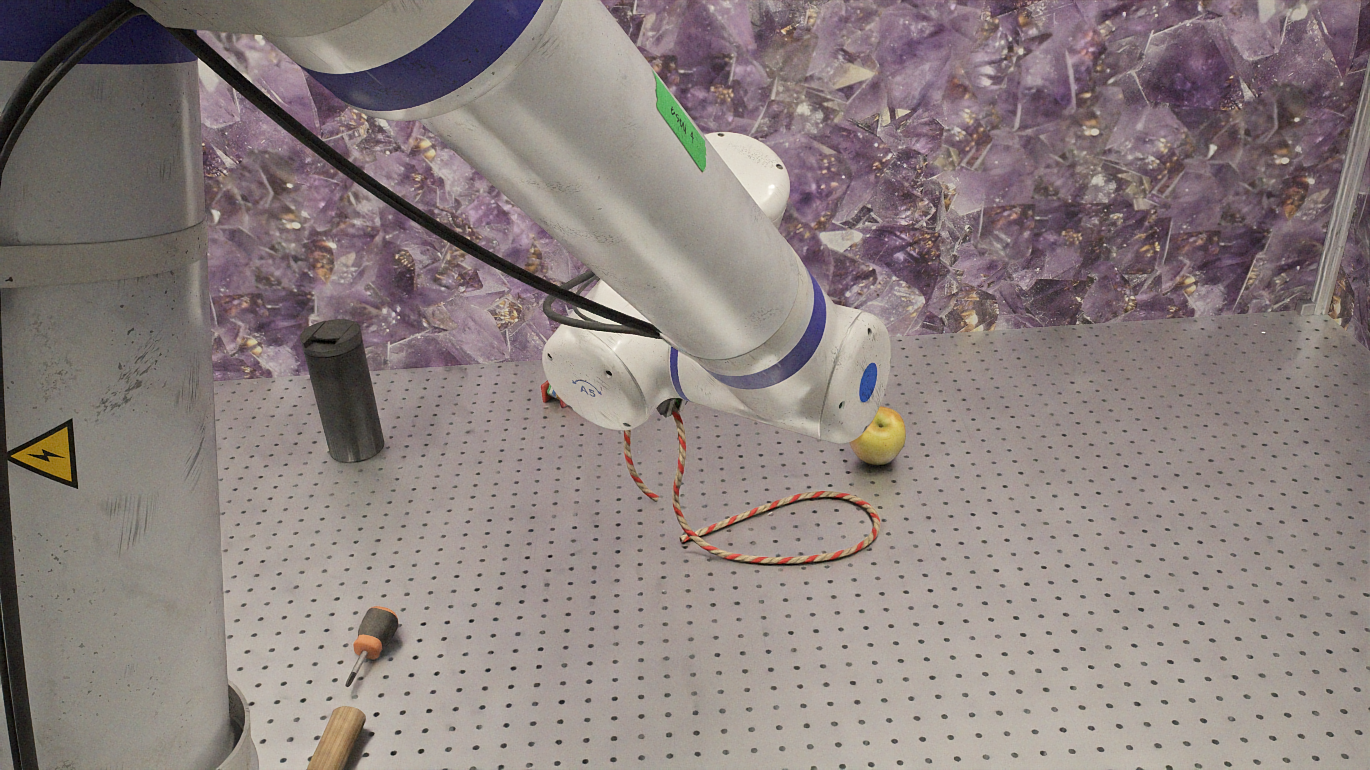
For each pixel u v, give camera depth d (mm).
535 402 1603
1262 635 1141
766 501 1376
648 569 1279
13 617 485
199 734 586
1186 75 1527
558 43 491
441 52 441
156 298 505
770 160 959
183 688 568
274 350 1685
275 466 1501
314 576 1302
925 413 1523
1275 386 1532
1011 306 1690
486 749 1069
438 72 448
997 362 1627
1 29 438
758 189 940
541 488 1425
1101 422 1481
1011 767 1018
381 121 1522
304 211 1580
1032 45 1501
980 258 1650
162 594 544
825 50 1495
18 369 479
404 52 436
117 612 529
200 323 538
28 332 475
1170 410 1496
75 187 466
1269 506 1314
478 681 1145
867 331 830
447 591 1266
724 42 1485
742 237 662
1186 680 1094
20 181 457
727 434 1506
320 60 442
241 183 1557
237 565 1327
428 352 1695
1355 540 1255
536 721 1096
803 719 1079
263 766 1067
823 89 1520
